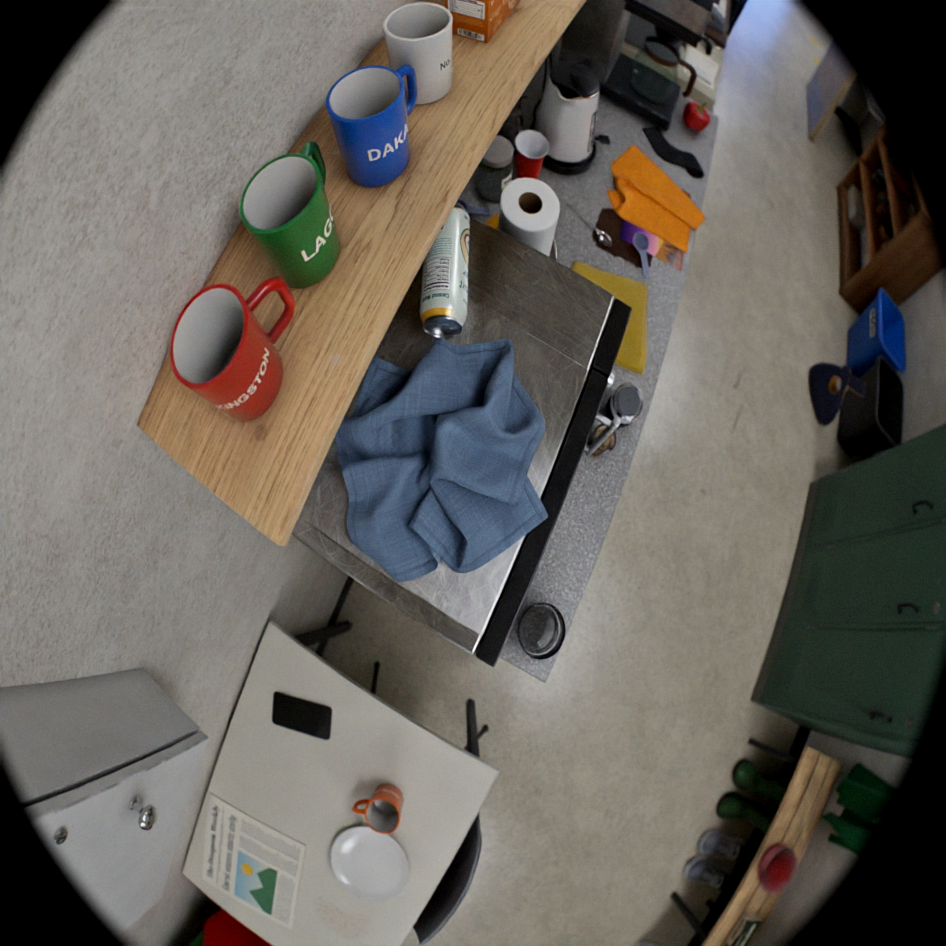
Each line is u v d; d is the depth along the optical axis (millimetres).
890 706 817
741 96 2276
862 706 953
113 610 481
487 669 1737
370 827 876
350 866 934
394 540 618
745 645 1715
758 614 1736
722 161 2147
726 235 2052
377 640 1762
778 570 1764
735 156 2160
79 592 405
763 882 1106
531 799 1641
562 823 1617
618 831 1598
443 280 619
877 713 837
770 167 2158
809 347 1945
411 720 1014
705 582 1770
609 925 1505
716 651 1718
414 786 980
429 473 626
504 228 752
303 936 892
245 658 1005
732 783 1605
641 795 1624
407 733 1003
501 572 620
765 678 1627
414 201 468
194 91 311
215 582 752
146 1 200
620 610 1763
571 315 680
